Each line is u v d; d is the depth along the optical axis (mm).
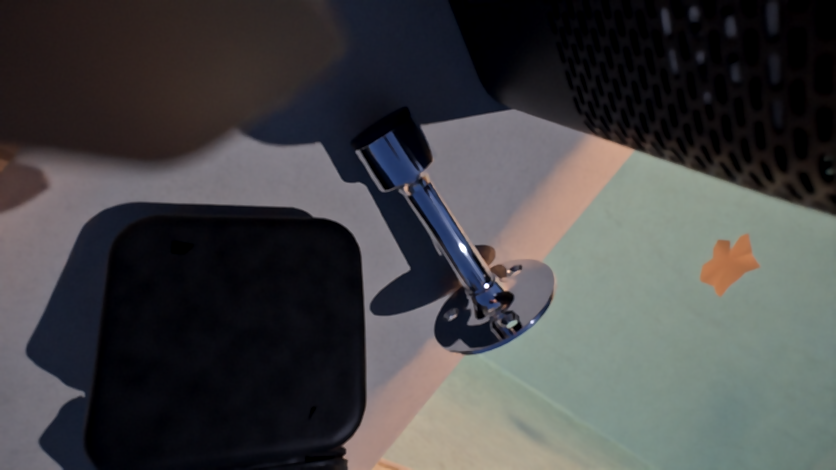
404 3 217
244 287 196
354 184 241
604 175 285
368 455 310
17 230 205
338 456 225
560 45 157
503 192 269
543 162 269
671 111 125
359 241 253
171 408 176
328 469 215
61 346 227
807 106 91
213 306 191
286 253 206
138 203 214
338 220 245
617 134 157
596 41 138
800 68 88
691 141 125
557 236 292
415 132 210
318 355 198
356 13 213
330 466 216
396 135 205
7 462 241
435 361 298
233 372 186
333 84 221
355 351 203
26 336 221
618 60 132
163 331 183
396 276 268
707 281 475
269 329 195
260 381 188
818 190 100
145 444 171
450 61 233
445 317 263
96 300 224
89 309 225
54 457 246
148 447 171
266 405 186
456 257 232
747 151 111
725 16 96
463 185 260
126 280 184
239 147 218
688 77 113
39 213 205
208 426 178
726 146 113
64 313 222
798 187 103
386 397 297
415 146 209
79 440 247
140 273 186
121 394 173
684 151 131
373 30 217
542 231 287
